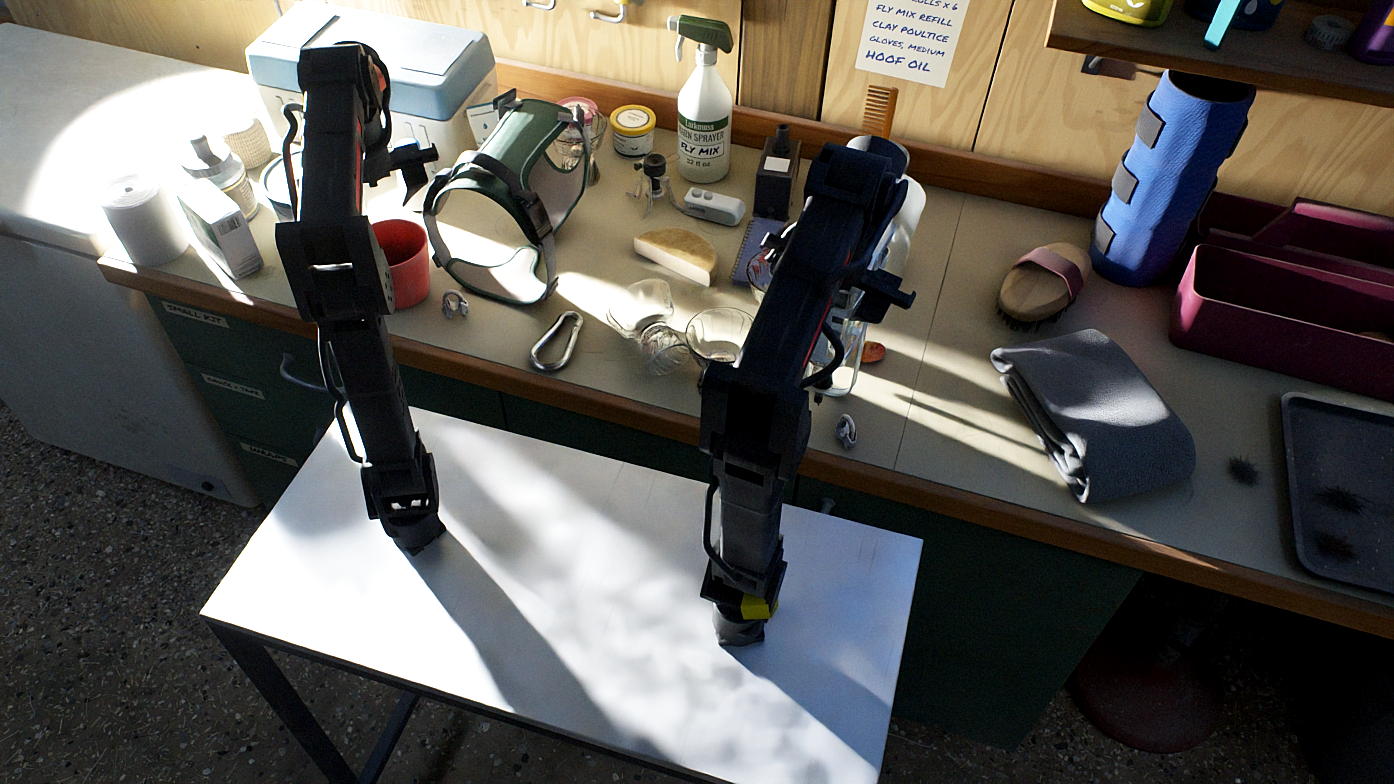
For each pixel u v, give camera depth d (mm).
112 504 2241
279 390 1678
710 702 1104
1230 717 1936
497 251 1535
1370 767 1722
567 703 1102
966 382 1367
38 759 1868
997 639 1505
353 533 1242
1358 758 1739
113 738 1894
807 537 1243
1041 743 1900
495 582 1199
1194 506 1237
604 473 1304
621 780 1849
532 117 1394
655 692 1111
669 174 1662
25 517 2217
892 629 1162
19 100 1806
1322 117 1375
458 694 1108
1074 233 1571
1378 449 1292
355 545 1231
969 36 1456
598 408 1354
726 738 1077
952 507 1256
